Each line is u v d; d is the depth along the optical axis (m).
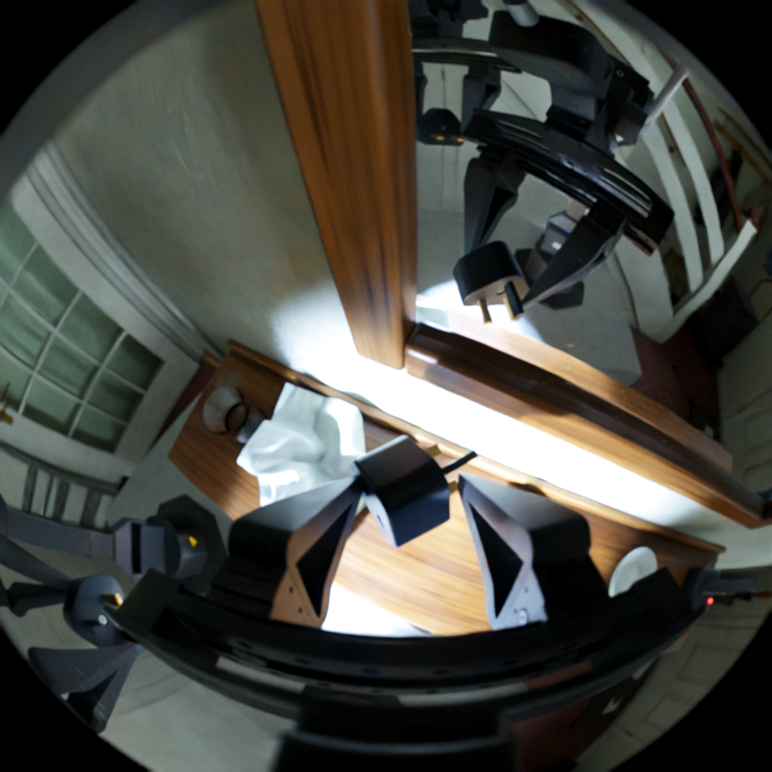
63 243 0.481
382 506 0.106
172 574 0.321
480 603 0.272
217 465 0.377
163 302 0.417
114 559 0.234
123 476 1.241
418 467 0.116
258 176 0.107
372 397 0.338
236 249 0.178
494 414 0.219
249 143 0.088
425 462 0.118
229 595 0.051
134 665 0.386
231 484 0.364
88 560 0.749
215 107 0.069
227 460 0.379
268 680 0.292
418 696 0.272
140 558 0.281
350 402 0.372
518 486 0.331
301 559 0.094
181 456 0.386
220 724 0.355
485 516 0.093
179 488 0.467
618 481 0.205
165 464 0.491
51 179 0.279
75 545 0.177
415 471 0.115
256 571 0.059
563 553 0.055
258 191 0.117
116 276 0.823
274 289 0.209
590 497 0.285
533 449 0.242
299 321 0.242
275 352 0.374
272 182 0.108
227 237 0.168
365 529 0.329
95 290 0.722
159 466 0.489
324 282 0.170
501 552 0.090
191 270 0.254
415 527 0.115
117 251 0.286
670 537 0.232
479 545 0.097
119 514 0.441
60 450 0.700
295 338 0.286
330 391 0.381
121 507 0.449
